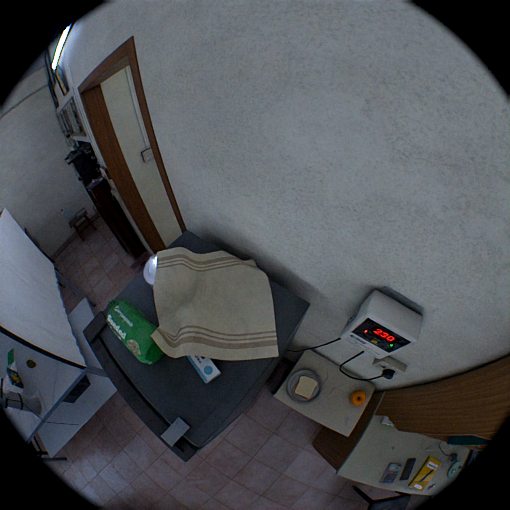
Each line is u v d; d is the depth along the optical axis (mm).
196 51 282
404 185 273
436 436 382
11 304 488
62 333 863
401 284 409
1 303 404
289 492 914
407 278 387
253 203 554
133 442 1141
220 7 176
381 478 516
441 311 362
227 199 613
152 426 380
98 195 1481
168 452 1138
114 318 465
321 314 744
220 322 553
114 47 332
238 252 810
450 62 89
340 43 167
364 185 325
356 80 202
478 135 129
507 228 157
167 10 195
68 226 2595
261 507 812
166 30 249
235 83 314
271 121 344
